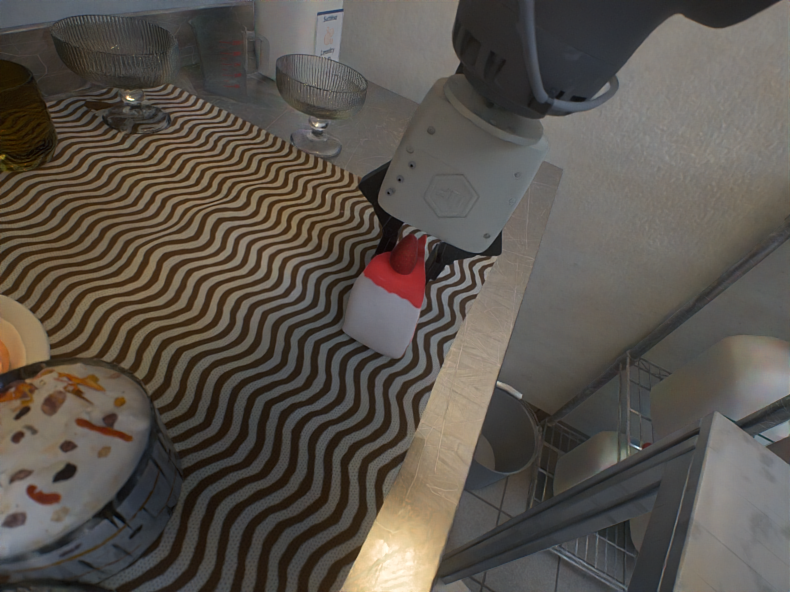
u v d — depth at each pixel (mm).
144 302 324
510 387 1152
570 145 759
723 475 304
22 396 170
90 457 163
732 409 674
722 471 306
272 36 631
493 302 433
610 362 1030
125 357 289
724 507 285
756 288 769
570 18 177
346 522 252
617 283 888
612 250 847
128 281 332
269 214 438
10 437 154
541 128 263
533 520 552
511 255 503
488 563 691
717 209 717
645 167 727
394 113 718
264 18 620
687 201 731
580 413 1195
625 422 1137
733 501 290
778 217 684
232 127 543
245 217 423
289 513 248
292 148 545
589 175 776
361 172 550
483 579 1029
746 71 592
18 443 153
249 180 471
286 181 488
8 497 145
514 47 192
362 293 332
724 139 652
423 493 277
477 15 198
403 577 240
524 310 1049
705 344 886
